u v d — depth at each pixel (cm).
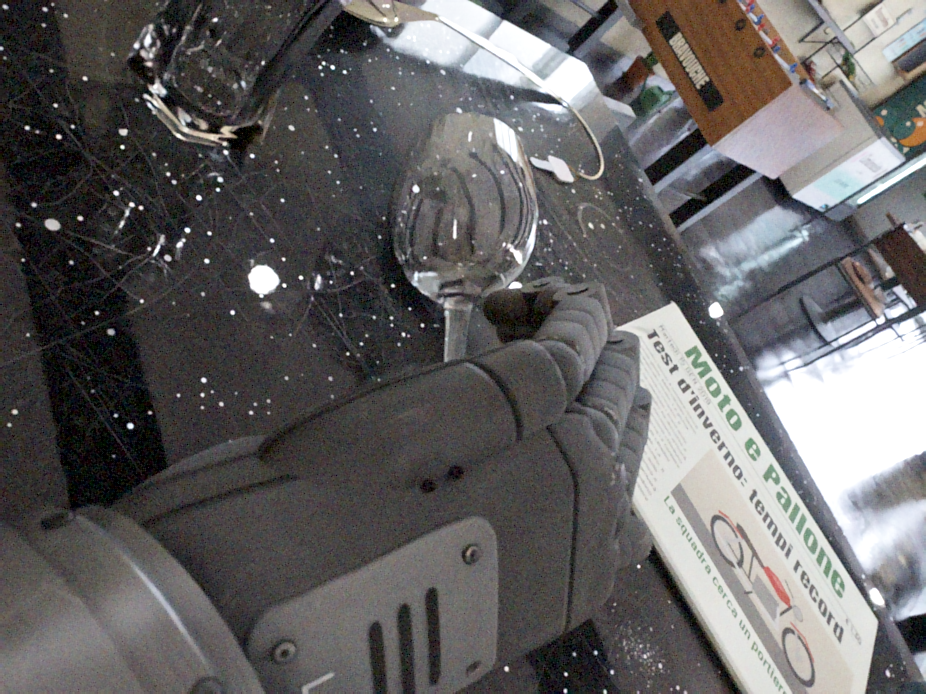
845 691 43.2
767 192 575.2
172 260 25.8
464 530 10.6
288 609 9.0
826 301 522.9
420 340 33.2
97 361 21.9
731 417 52.3
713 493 44.4
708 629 36.6
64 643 6.8
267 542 9.3
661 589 36.4
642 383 45.2
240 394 24.9
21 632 6.7
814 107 273.7
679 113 501.0
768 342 376.1
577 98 67.0
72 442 20.2
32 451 19.4
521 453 11.5
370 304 32.0
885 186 704.1
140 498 9.5
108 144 26.4
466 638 11.1
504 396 11.2
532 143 54.1
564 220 51.1
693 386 50.4
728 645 37.0
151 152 27.6
